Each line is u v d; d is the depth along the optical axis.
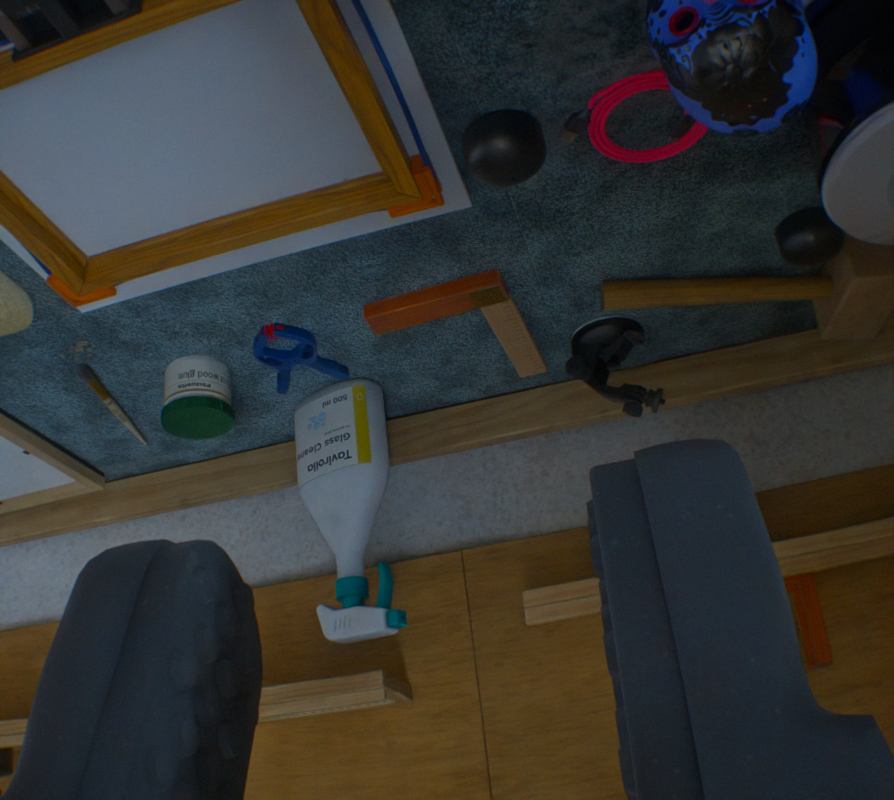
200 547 0.076
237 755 0.074
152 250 0.781
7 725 1.036
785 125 0.735
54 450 1.092
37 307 0.856
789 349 1.037
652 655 0.055
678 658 0.054
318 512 1.013
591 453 1.103
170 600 0.070
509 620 1.038
